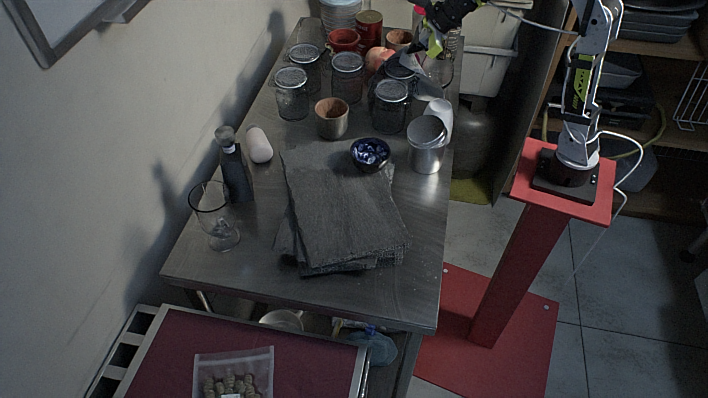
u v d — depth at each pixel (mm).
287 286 901
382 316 863
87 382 904
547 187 1089
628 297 1947
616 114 1826
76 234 807
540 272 2021
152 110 971
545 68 1703
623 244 2122
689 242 2132
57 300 788
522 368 1736
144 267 1039
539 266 1326
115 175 886
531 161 1165
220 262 935
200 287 926
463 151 2174
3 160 641
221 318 975
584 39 880
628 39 1624
